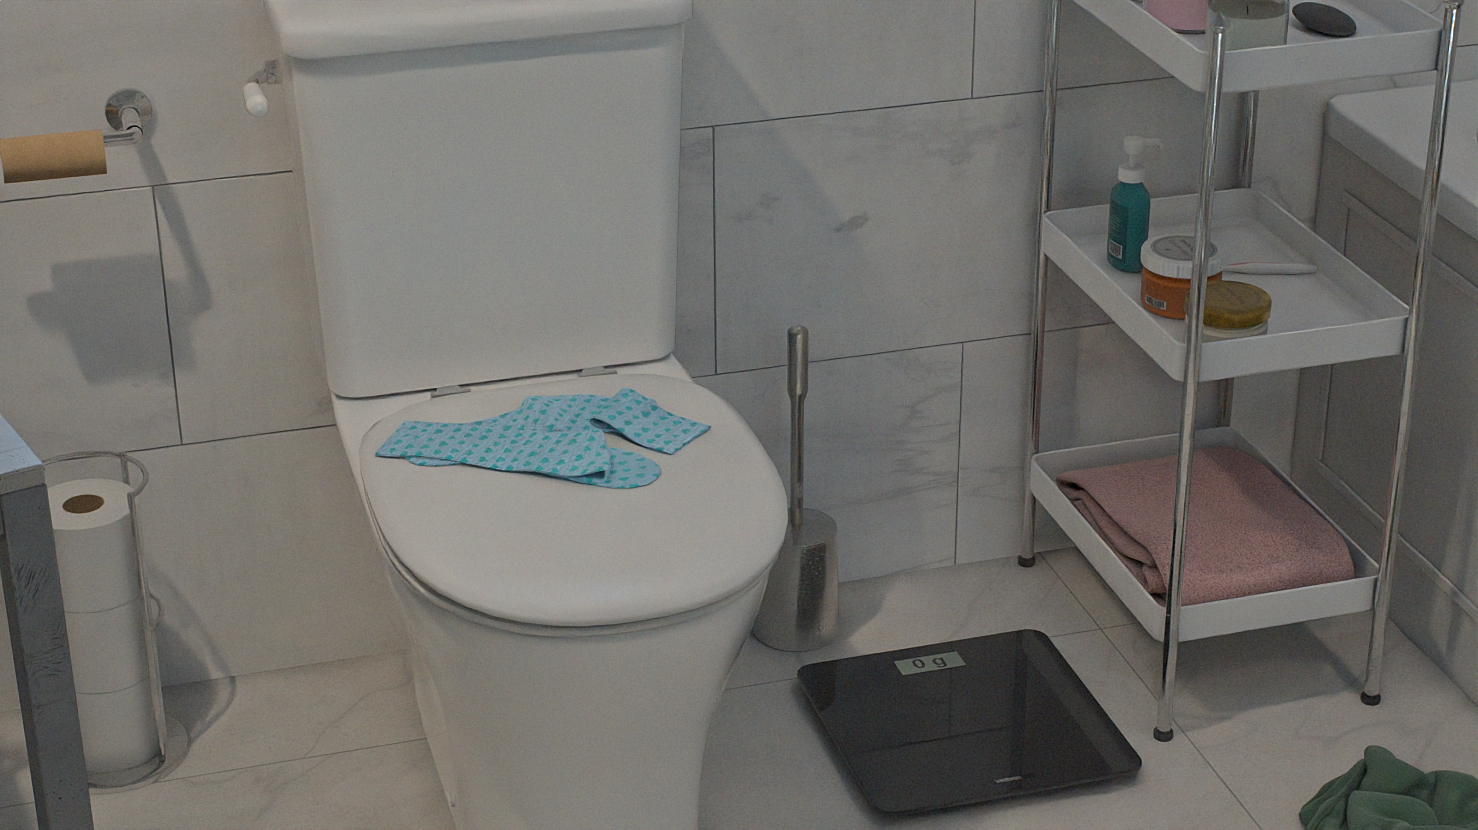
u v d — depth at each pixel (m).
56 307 2.735
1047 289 3.067
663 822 2.504
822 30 2.847
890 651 2.974
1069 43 2.938
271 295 2.797
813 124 2.891
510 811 2.486
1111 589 3.142
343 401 2.685
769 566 2.347
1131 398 3.167
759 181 2.902
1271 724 2.879
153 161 2.698
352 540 2.950
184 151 2.703
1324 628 3.060
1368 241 3.011
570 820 2.463
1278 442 3.257
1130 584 2.865
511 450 2.464
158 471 2.847
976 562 3.202
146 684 2.775
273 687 2.958
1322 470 3.184
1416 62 2.592
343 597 2.978
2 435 1.839
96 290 2.740
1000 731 2.826
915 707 2.870
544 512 2.365
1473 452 2.848
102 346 2.768
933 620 3.080
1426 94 3.055
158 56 2.653
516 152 2.604
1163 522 2.921
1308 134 3.078
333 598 2.975
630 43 2.586
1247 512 2.956
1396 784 2.684
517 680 2.309
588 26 2.557
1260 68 2.545
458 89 2.557
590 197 2.650
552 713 2.337
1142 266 2.927
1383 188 2.962
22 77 2.623
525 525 2.345
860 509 3.124
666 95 2.623
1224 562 2.864
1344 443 3.131
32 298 2.724
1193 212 3.039
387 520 2.373
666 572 2.274
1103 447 3.144
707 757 2.827
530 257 2.661
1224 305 2.711
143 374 2.794
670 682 2.333
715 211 2.903
